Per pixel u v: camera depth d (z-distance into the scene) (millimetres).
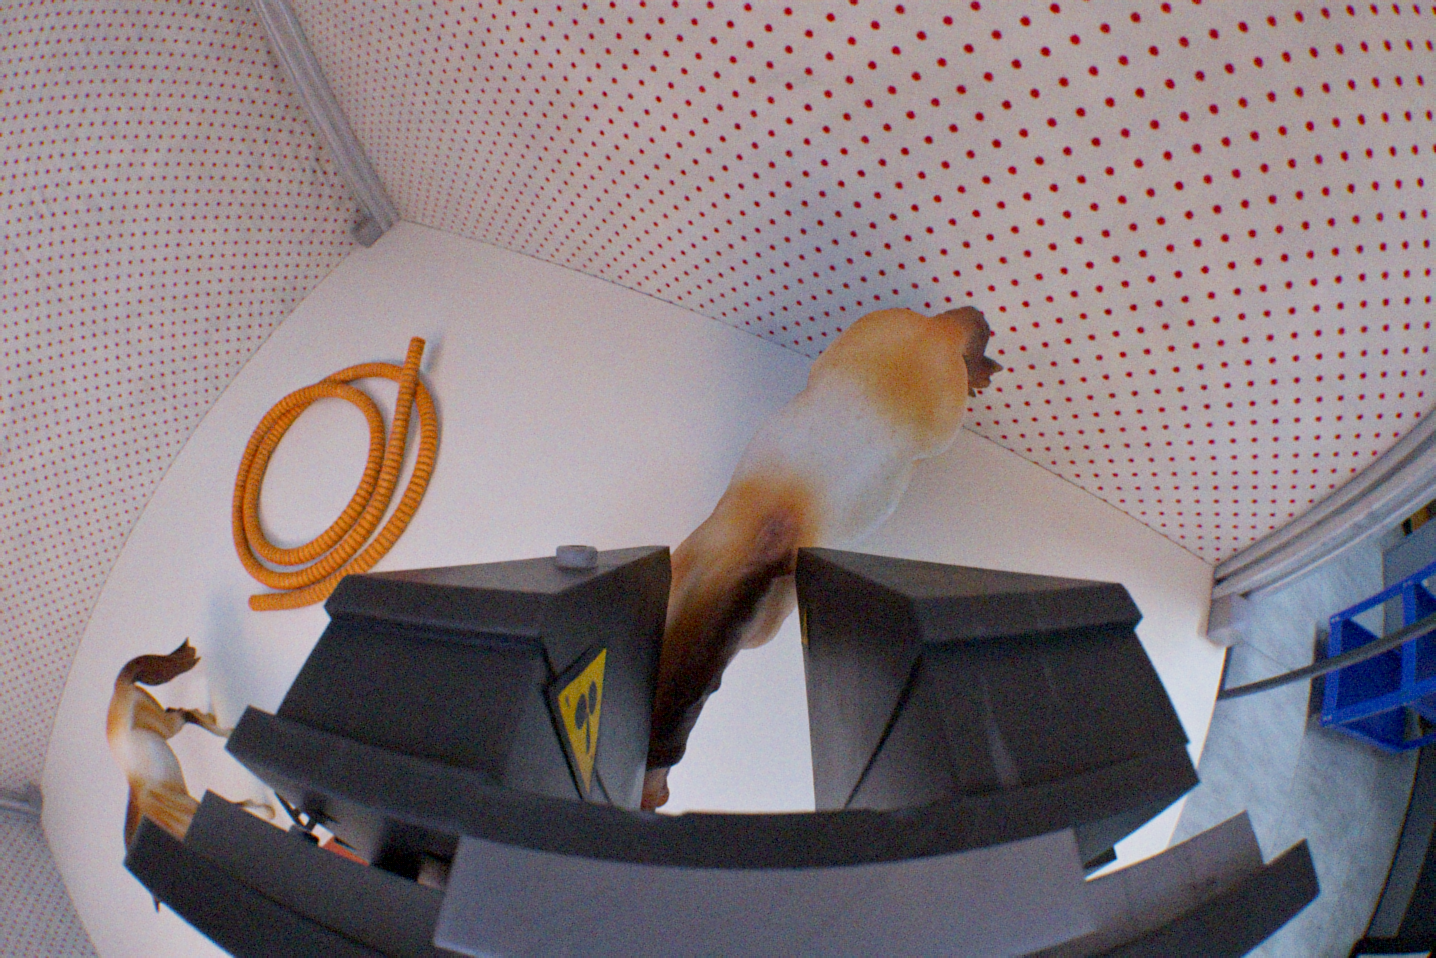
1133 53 111
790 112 234
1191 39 88
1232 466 217
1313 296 118
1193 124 116
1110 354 233
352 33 304
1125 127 140
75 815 220
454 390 421
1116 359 233
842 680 73
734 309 403
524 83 298
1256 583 225
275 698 305
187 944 181
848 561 87
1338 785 588
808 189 272
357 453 403
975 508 329
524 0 231
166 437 421
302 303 528
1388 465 112
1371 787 494
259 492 398
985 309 269
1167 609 275
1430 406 76
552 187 387
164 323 371
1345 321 109
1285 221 110
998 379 304
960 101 180
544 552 345
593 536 348
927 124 199
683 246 372
